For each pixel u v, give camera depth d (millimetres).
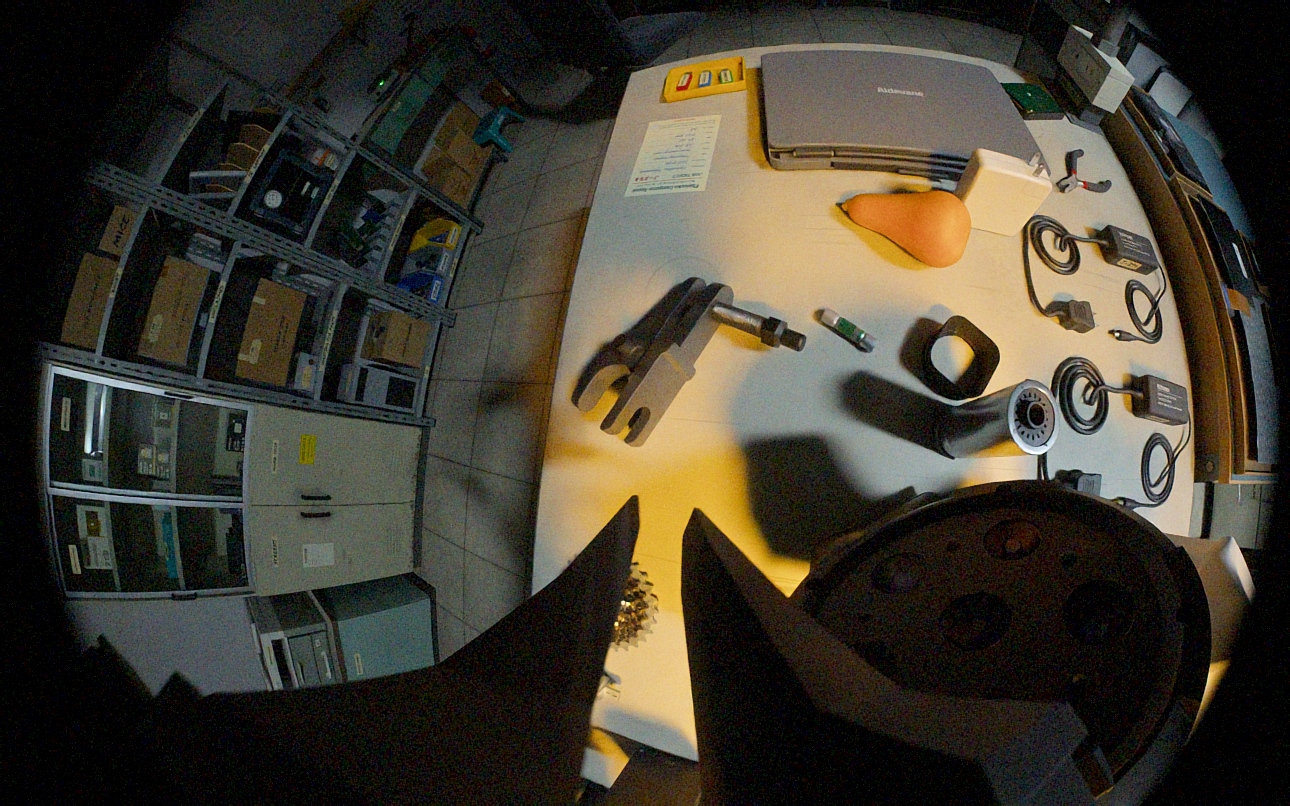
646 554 307
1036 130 180
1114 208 135
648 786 214
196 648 449
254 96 488
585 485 340
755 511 277
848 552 161
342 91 901
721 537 71
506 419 1378
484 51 1540
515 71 1958
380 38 910
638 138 389
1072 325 168
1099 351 159
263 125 507
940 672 73
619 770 276
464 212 1542
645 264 351
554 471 356
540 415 1311
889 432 245
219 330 733
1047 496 95
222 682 506
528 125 1765
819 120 266
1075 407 171
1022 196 157
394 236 1204
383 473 1291
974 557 107
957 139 206
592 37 762
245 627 741
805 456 269
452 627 1381
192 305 537
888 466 241
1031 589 72
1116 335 144
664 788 212
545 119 1704
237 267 752
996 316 213
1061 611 55
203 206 395
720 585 59
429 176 1635
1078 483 151
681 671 276
